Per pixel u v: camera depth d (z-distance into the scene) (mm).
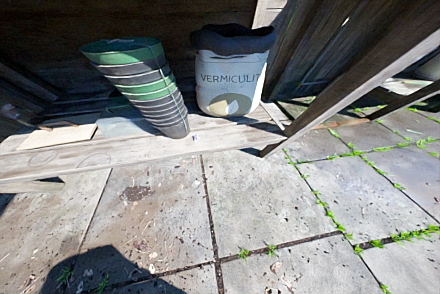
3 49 479
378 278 376
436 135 754
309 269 392
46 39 473
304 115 335
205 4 458
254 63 292
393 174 596
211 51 274
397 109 702
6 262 418
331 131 790
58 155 390
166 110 264
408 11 605
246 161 661
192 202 532
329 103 265
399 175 592
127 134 447
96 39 498
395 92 698
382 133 775
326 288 366
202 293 365
